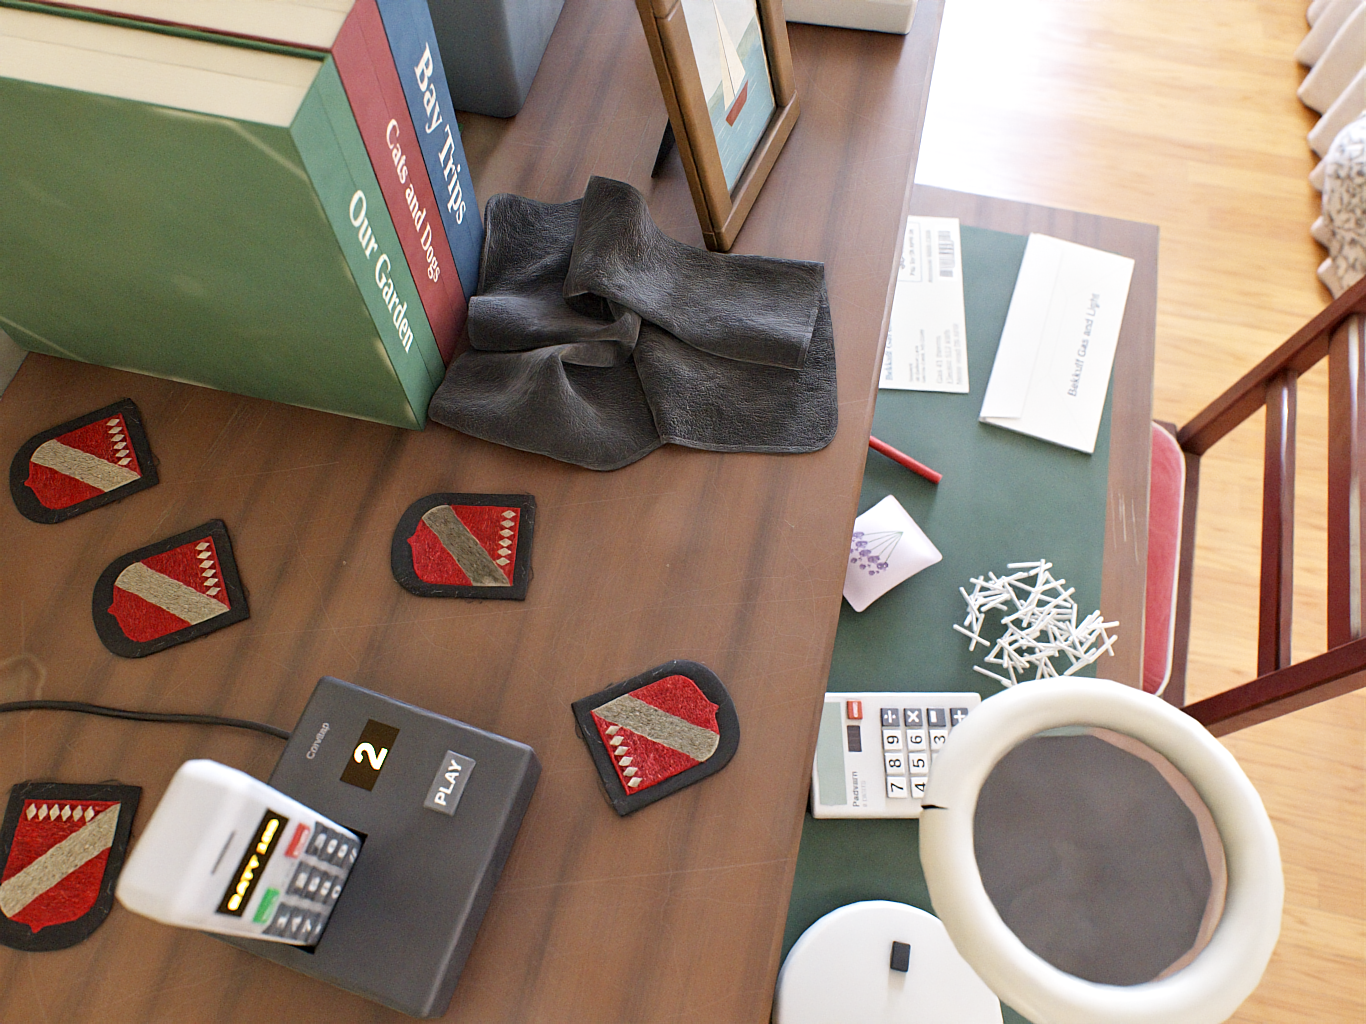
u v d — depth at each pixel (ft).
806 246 2.130
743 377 1.981
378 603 1.792
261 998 1.525
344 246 1.476
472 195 1.939
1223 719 3.405
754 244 2.132
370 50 1.433
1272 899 1.324
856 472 1.907
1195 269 6.541
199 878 1.072
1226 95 7.191
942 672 2.895
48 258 1.680
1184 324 6.359
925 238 3.552
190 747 1.684
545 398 1.849
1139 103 7.156
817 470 1.906
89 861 1.599
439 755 1.549
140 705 1.714
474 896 1.469
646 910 1.579
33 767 1.669
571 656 1.752
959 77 7.258
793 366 1.969
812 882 2.654
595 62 2.356
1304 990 4.761
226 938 1.441
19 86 1.313
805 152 2.241
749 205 2.138
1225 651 5.459
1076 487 3.147
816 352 2.009
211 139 1.320
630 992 1.530
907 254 3.522
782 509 1.872
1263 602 3.408
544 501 1.877
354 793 1.524
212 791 1.100
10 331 1.954
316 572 1.816
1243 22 7.504
